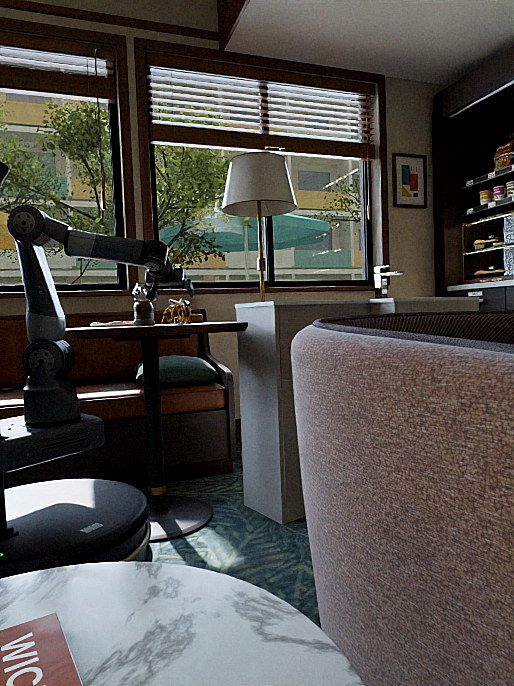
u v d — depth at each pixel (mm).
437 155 3278
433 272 3411
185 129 2816
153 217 2851
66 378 1380
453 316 884
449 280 3288
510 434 325
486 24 2677
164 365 2283
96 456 2126
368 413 436
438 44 2860
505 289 2863
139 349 2581
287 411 1779
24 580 421
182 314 1637
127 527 1220
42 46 2537
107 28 2633
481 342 372
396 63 3061
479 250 3141
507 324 886
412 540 409
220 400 2287
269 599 379
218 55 2828
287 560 1517
